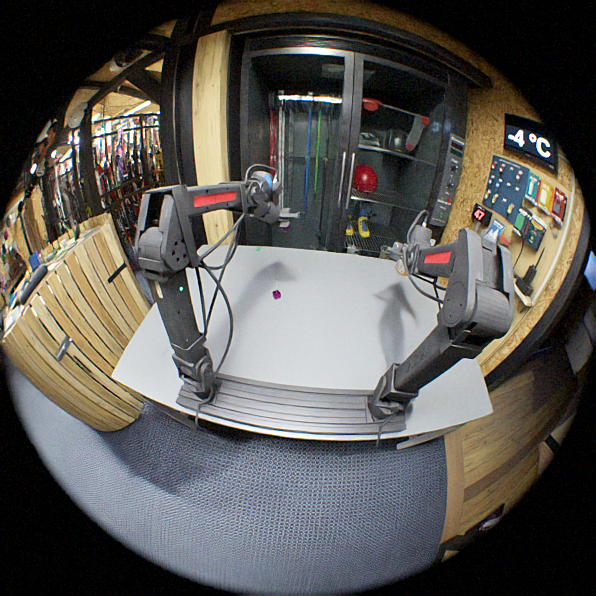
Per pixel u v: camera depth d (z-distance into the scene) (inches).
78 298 20.85
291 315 28.04
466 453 29.16
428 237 16.14
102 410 24.70
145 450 30.30
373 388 20.08
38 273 16.14
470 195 35.28
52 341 13.83
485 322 5.70
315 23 10.17
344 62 19.89
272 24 10.54
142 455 29.03
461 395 17.85
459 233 7.04
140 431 33.99
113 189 55.12
